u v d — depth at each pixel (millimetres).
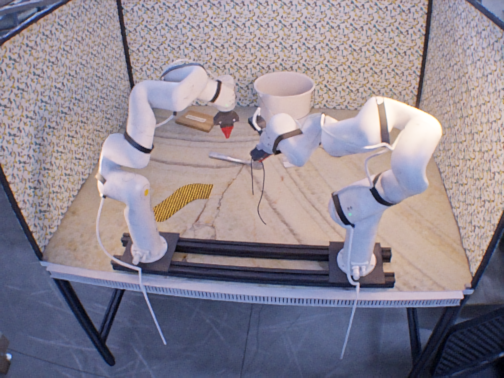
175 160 1906
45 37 1383
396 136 2010
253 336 2109
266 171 1817
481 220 1277
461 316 2100
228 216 1603
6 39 1118
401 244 1450
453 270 1335
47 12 1334
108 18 1893
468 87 1411
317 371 1926
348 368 1926
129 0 1954
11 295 2282
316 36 1995
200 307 2266
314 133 1153
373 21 1909
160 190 1739
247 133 2064
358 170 1802
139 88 1220
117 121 2124
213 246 1427
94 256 1447
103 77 1918
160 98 1214
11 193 1230
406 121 937
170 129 2125
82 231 1551
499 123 1140
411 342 1808
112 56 1997
